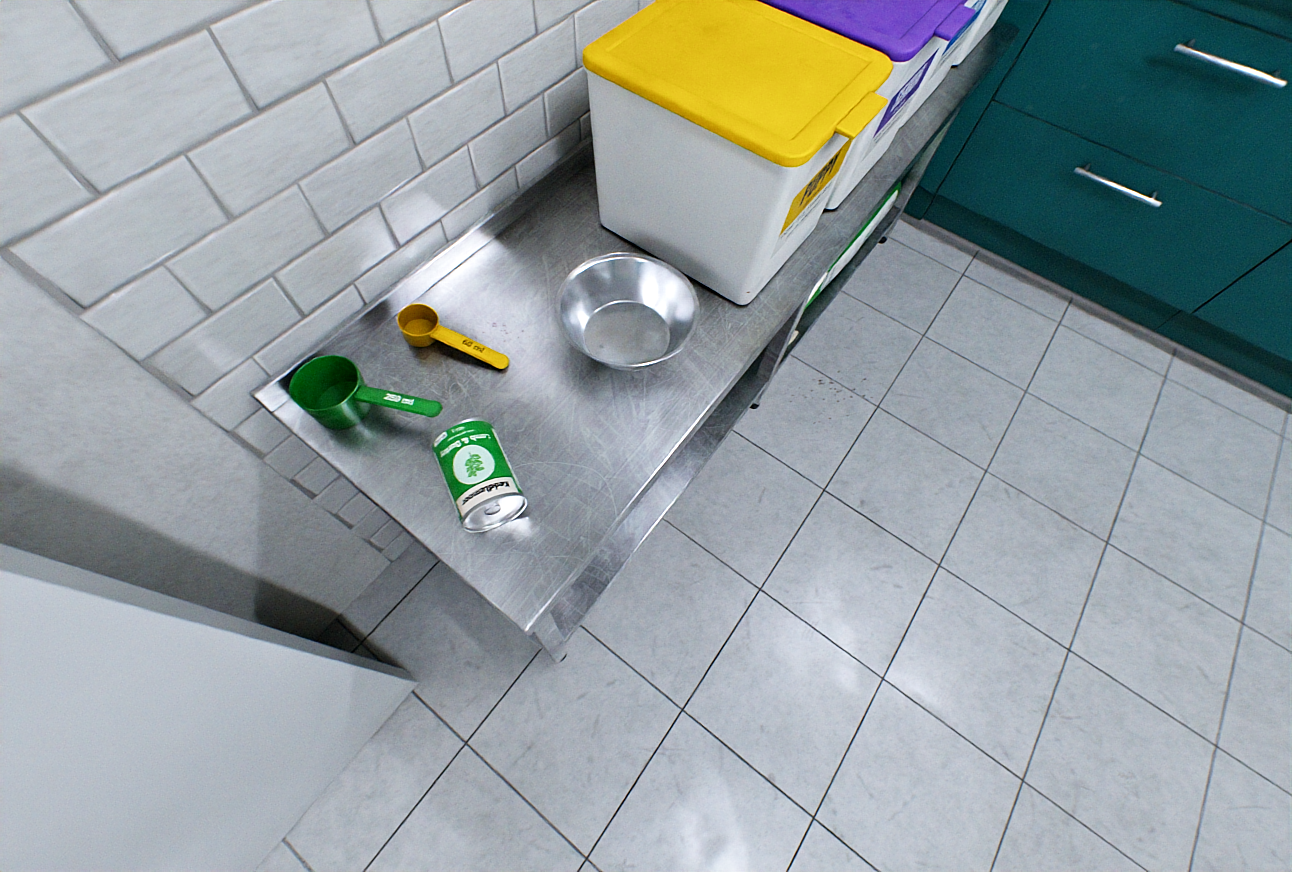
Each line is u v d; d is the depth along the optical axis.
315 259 0.680
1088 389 1.566
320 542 1.009
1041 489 1.414
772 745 1.122
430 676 1.154
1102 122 1.346
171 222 0.534
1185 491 1.429
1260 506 1.418
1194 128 1.256
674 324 0.809
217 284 0.601
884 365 1.575
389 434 0.724
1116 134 1.345
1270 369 1.546
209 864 0.832
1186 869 1.055
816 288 1.386
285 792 0.909
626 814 1.058
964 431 1.485
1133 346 1.646
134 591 0.485
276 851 1.009
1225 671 1.226
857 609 1.255
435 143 0.726
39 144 0.433
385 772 1.073
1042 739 1.148
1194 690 1.205
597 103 0.728
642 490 0.705
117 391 0.585
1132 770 1.129
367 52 0.595
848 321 1.644
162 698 0.549
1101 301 1.689
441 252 0.821
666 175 0.745
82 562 0.659
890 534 1.341
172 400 0.638
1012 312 1.688
